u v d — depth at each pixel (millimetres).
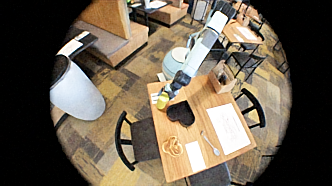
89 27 1998
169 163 747
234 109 1021
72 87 918
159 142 813
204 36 522
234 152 821
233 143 856
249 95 1166
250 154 1494
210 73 1142
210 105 1019
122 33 1753
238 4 3067
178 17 3013
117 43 1780
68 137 1341
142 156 982
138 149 1009
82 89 1045
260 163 1423
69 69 873
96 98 1319
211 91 1101
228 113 993
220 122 941
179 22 3208
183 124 850
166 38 2694
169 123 894
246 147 848
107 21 1700
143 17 3105
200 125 912
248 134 908
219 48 1960
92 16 1788
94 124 1496
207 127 909
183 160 765
